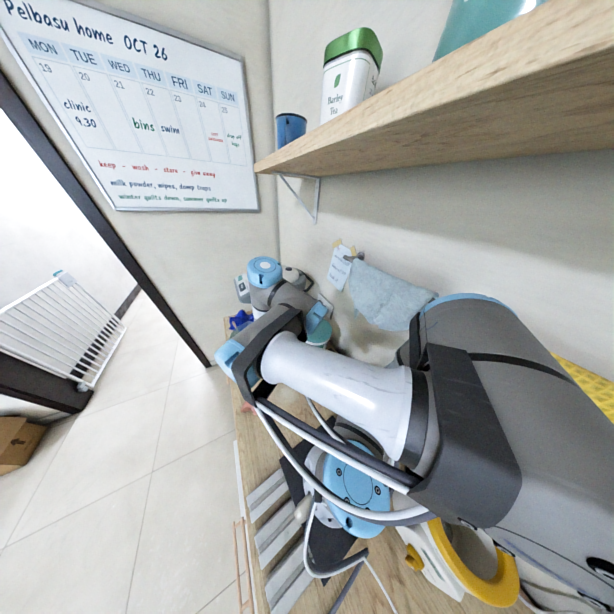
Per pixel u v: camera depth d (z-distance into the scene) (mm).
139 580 635
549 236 164
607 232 137
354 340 538
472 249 221
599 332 153
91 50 401
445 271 256
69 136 461
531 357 82
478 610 242
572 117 92
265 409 146
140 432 1026
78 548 682
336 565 229
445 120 110
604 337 151
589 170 137
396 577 263
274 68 542
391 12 228
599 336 153
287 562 249
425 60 211
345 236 446
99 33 392
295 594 228
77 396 1091
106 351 1392
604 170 132
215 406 1177
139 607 592
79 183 524
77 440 973
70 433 998
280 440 145
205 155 617
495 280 209
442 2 183
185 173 623
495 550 222
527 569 254
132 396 1198
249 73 546
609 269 141
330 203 467
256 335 159
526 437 57
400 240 309
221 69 510
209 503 810
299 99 468
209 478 881
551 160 152
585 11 53
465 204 215
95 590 611
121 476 865
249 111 603
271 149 703
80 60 402
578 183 143
